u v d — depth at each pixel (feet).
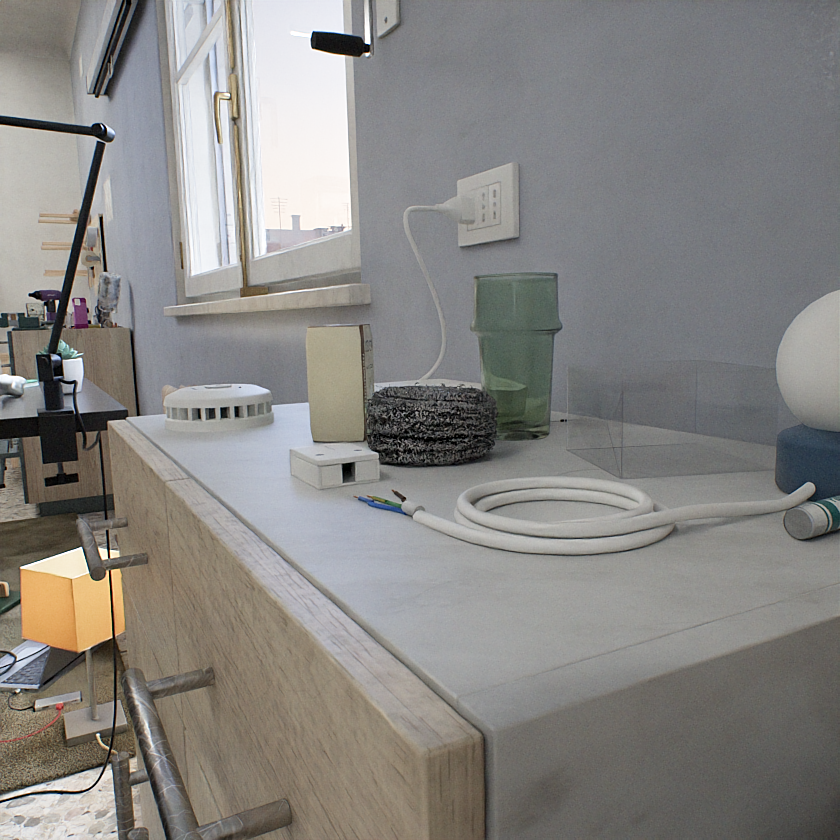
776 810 0.794
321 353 1.974
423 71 3.164
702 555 1.013
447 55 2.987
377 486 1.477
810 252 1.707
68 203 17.620
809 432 1.295
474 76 2.833
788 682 0.779
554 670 0.700
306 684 0.832
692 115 1.962
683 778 0.718
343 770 0.748
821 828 0.837
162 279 9.148
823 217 1.672
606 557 1.016
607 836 0.678
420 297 3.369
